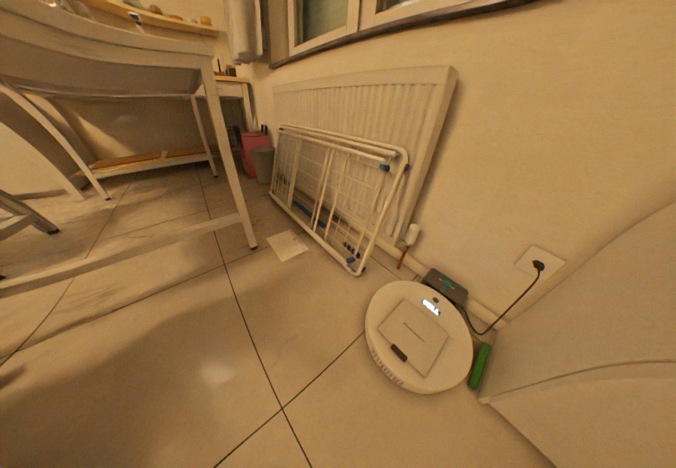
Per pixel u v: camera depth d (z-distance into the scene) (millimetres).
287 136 1110
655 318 180
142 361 395
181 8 1252
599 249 318
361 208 789
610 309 226
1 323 425
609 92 249
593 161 290
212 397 363
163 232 852
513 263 473
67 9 266
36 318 438
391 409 379
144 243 498
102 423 297
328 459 300
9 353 375
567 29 258
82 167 917
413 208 648
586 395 204
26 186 961
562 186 341
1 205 625
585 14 243
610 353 195
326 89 704
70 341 401
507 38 321
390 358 414
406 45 489
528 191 397
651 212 256
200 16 1293
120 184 1323
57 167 917
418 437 334
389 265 799
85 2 985
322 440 325
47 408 309
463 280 618
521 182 403
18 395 323
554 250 386
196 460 276
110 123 1313
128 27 1128
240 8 853
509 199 436
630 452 193
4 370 352
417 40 461
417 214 683
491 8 310
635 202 264
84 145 1218
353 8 675
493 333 547
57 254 642
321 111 778
